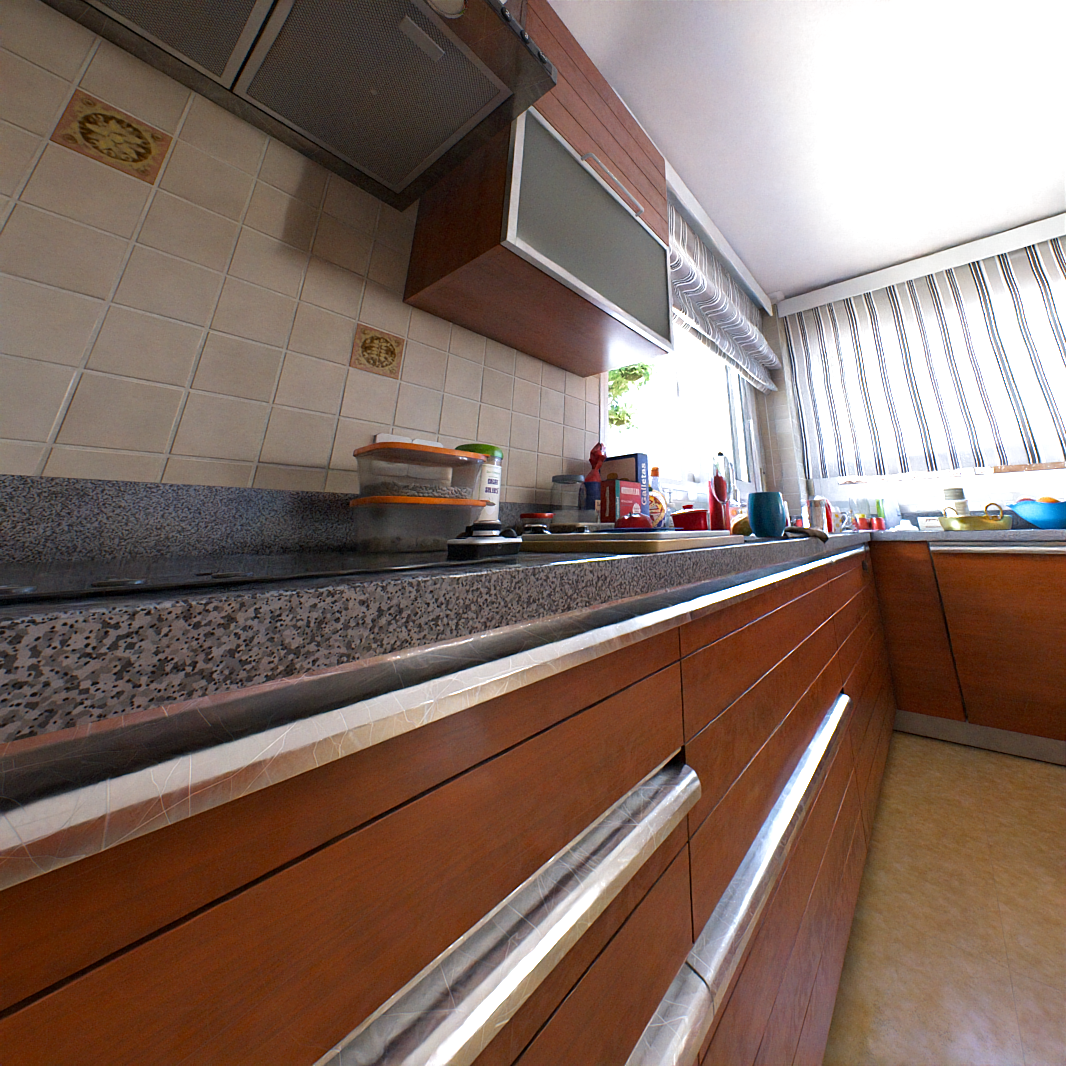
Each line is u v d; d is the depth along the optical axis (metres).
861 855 1.009
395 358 0.894
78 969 0.157
